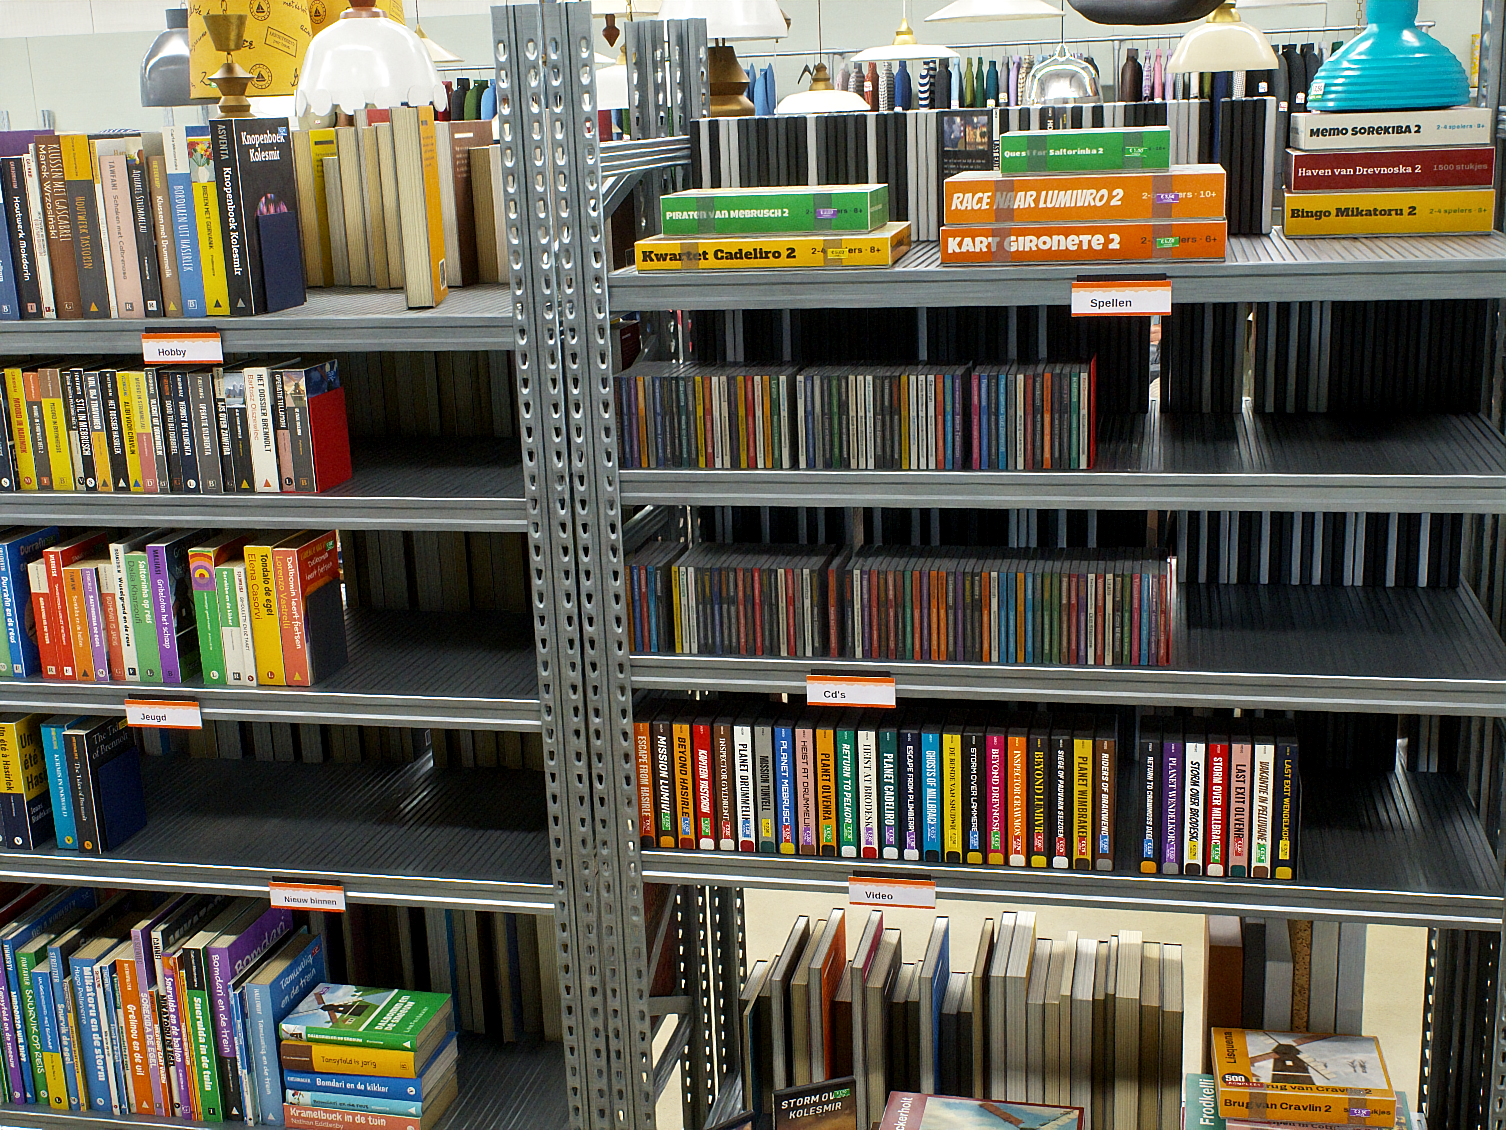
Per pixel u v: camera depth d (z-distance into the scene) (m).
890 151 2.699
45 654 2.739
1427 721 2.739
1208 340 2.669
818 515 2.865
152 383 2.578
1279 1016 2.763
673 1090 3.520
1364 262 2.174
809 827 2.532
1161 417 2.690
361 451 2.893
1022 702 2.869
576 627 2.509
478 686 2.637
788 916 4.251
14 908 3.032
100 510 2.635
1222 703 2.346
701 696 3.114
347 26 4.793
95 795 2.782
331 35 4.784
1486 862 2.443
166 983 2.841
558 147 2.346
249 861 2.754
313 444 2.557
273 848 2.805
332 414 2.609
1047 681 2.393
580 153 2.343
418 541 3.013
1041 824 2.456
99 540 2.783
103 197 2.534
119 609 2.694
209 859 2.767
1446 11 10.558
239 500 2.578
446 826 2.862
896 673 2.432
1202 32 4.930
